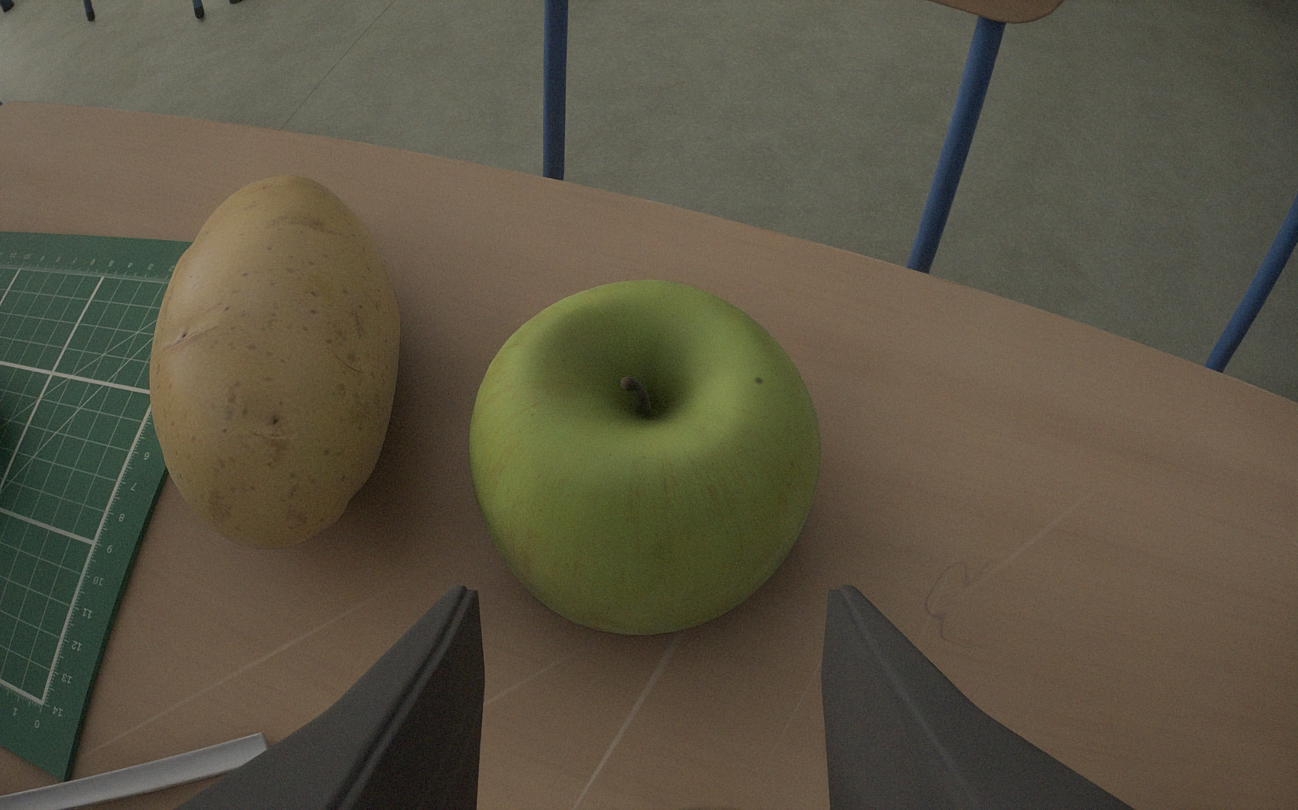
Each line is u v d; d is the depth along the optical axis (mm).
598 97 1396
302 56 1506
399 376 234
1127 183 1302
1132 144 1353
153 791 177
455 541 211
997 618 197
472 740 84
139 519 211
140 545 210
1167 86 1450
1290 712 178
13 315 249
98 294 251
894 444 221
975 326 239
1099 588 200
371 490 218
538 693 192
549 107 616
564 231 258
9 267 261
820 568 206
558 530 151
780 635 198
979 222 1251
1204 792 171
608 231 258
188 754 177
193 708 189
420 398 231
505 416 155
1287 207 1294
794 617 200
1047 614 197
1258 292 513
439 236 259
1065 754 180
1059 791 51
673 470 148
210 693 191
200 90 1480
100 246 262
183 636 198
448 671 76
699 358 166
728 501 150
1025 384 229
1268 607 193
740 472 151
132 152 290
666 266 251
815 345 236
